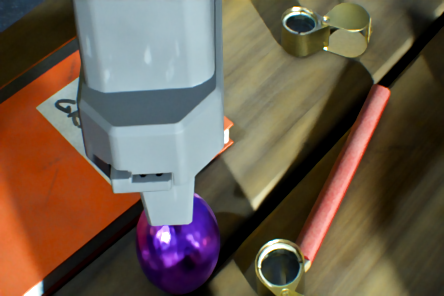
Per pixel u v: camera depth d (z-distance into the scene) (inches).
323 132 20.26
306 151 19.89
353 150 19.39
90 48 12.12
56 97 20.21
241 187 19.13
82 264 17.69
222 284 17.46
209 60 12.41
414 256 17.85
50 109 19.95
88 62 12.31
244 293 17.31
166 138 12.15
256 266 16.85
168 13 11.73
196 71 12.38
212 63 12.51
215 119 12.62
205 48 12.24
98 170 18.72
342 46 22.14
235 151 19.83
